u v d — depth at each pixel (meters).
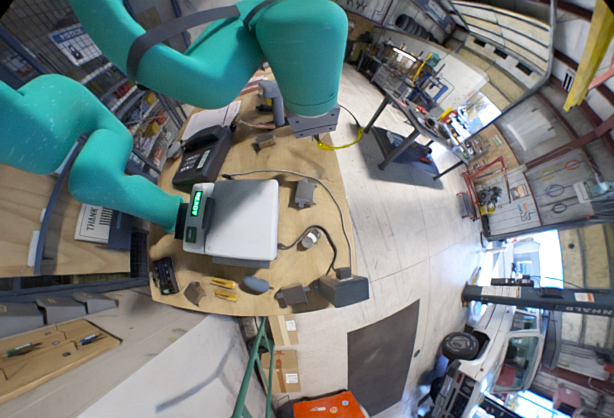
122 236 0.470
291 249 0.354
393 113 2.405
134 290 0.490
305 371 0.935
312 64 0.064
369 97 2.411
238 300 0.297
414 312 1.294
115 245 0.388
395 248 1.462
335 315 1.180
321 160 0.433
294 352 0.966
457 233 1.848
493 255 2.431
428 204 1.776
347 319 1.183
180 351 0.227
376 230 1.469
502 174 1.540
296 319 1.117
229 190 0.238
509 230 1.506
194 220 0.219
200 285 0.283
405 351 1.114
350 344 1.097
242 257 0.217
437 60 0.877
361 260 1.360
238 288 0.306
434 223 1.713
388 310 1.264
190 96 0.057
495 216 2.085
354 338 1.124
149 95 0.483
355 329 1.161
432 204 1.805
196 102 0.068
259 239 0.227
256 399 0.492
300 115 0.167
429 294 1.401
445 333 1.265
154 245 0.269
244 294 0.305
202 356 0.325
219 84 0.060
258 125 0.404
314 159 0.430
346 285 0.236
